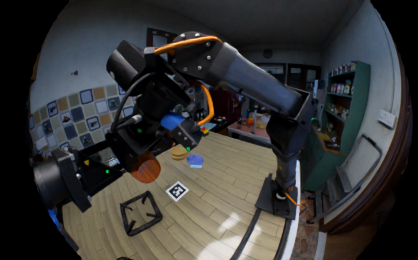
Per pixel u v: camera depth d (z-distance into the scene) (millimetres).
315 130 1242
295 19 996
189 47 109
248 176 529
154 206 323
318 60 1665
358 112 485
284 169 247
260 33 1790
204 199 403
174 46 91
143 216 276
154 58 94
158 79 116
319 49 1541
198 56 116
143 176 179
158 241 198
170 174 534
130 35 735
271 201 349
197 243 219
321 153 853
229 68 120
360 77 389
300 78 2174
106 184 96
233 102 1814
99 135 727
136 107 123
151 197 362
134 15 644
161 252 161
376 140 250
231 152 750
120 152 139
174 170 567
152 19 846
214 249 201
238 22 1451
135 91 123
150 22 847
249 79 132
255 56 2608
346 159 583
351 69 508
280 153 221
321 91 1631
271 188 404
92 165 81
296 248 419
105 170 102
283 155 211
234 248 202
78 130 508
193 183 488
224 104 1906
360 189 276
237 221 302
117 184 386
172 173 543
